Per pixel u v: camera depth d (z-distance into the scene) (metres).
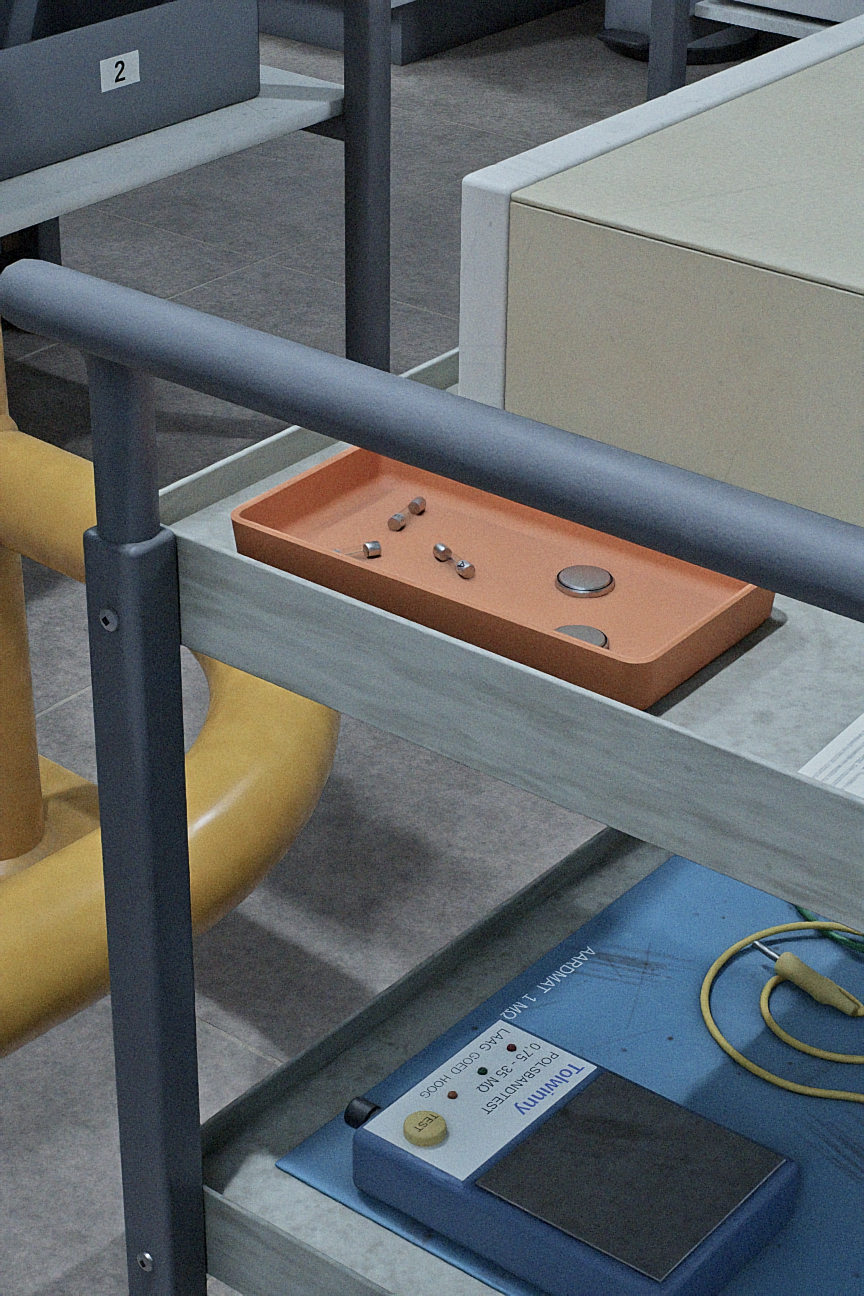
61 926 1.319
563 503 0.665
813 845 0.752
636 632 0.842
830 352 0.844
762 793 0.757
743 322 0.862
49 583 2.485
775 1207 1.000
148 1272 1.027
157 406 2.855
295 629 0.859
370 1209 1.028
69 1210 1.707
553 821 2.127
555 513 0.673
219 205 3.434
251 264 3.245
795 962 1.155
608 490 0.655
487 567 0.881
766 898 1.221
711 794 0.770
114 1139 1.770
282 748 1.465
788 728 0.797
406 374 1.002
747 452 0.881
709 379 0.880
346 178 2.635
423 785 2.173
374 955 1.961
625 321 0.893
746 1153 1.009
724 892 1.225
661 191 0.906
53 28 2.749
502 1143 1.015
